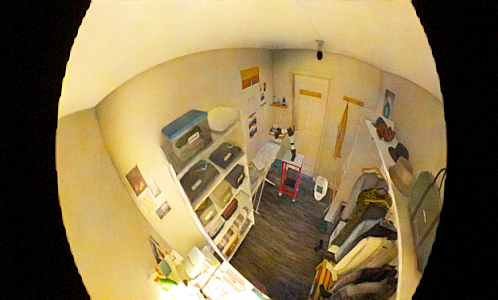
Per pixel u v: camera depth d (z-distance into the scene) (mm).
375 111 1300
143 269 316
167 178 1002
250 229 2173
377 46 301
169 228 1069
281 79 2316
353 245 647
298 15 363
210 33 530
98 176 240
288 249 1801
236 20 425
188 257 977
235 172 1485
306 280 1354
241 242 1999
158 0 114
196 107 1148
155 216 906
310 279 1347
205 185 1059
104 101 354
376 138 711
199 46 763
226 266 1120
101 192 233
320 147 2357
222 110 1141
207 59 1102
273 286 1400
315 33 604
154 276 306
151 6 115
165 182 986
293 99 2398
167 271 466
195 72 1031
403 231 164
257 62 1852
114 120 470
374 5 77
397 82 554
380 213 580
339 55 1353
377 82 1097
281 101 2535
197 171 1084
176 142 937
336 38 569
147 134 761
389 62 388
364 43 391
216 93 1328
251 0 260
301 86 2193
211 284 962
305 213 2240
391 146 592
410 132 376
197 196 998
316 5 240
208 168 1124
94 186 181
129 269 209
